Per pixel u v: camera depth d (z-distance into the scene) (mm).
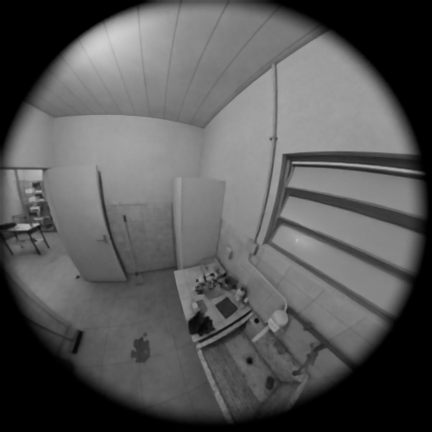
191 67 394
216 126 1041
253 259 677
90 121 663
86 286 948
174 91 626
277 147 467
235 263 870
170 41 202
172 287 1493
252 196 680
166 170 1377
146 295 1234
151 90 572
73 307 574
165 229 1644
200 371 445
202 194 896
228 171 913
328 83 153
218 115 978
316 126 267
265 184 576
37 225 885
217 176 1102
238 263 832
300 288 358
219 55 302
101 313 720
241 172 760
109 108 652
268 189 545
